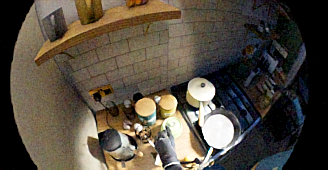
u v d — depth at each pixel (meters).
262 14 0.675
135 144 0.620
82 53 0.447
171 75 0.807
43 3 0.178
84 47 0.431
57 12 0.195
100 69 0.551
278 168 0.172
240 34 0.767
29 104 0.164
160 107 0.682
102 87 0.633
